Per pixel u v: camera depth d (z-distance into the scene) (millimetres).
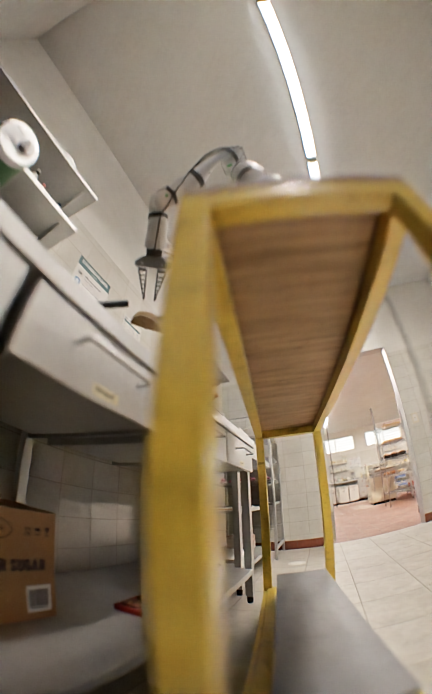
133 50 1053
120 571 903
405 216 245
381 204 268
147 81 1308
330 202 275
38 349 329
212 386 181
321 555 1736
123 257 1826
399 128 1502
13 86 520
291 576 721
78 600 496
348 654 200
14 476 719
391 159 1792
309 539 2179
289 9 763
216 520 137
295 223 340
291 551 2092
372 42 868
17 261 305
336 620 334
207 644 82
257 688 208
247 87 1399
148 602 99
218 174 2088
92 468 1153
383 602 634
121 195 1901
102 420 556
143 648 309
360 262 395
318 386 810
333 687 127
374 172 1947
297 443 2753
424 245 225
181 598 99
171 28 929
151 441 151
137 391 551
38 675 121
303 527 2267
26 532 417
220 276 380
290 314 510
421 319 2868
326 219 331
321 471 1063
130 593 647
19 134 394
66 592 530
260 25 919
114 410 466
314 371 720
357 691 103
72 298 407
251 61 1202
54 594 395
